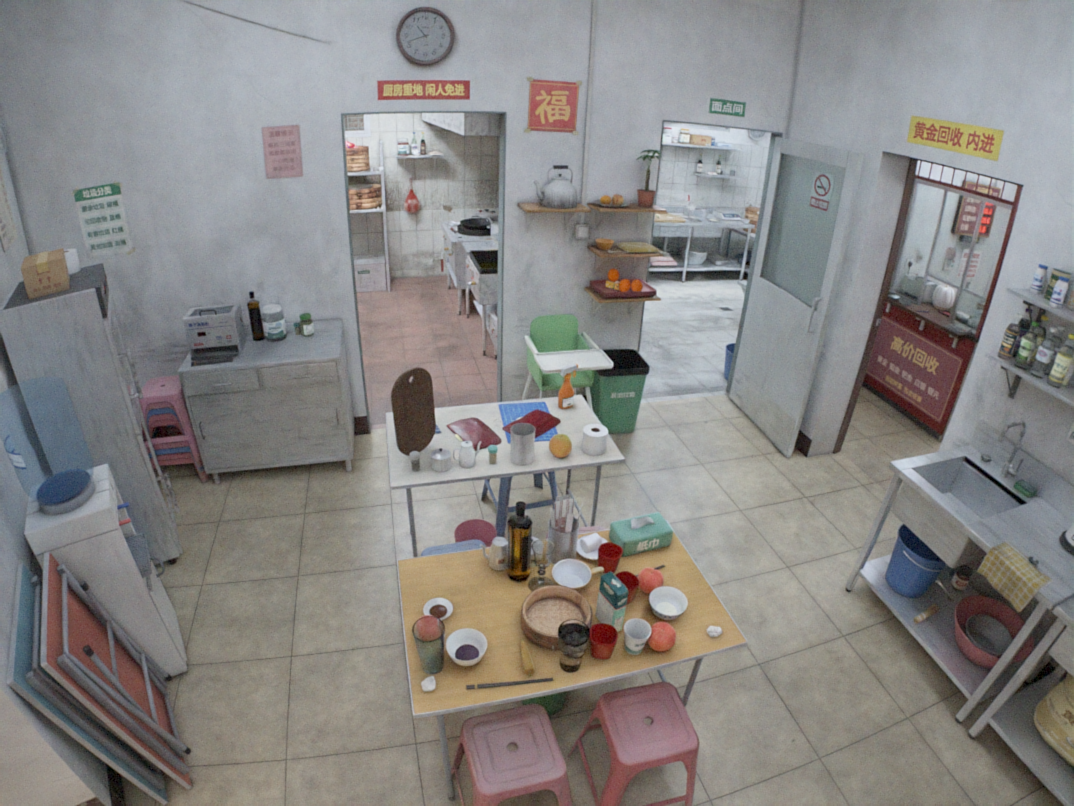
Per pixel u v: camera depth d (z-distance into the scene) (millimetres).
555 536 1866
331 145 3007
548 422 2726
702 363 5178
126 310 3097
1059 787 1578
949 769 1828
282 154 2954
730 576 2853
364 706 2137
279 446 3332
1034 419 2165
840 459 3839
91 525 1704
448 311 6122
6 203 2338
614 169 3482
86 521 1688
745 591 2759
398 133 6320
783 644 2459
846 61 2969
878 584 2554
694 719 2134
